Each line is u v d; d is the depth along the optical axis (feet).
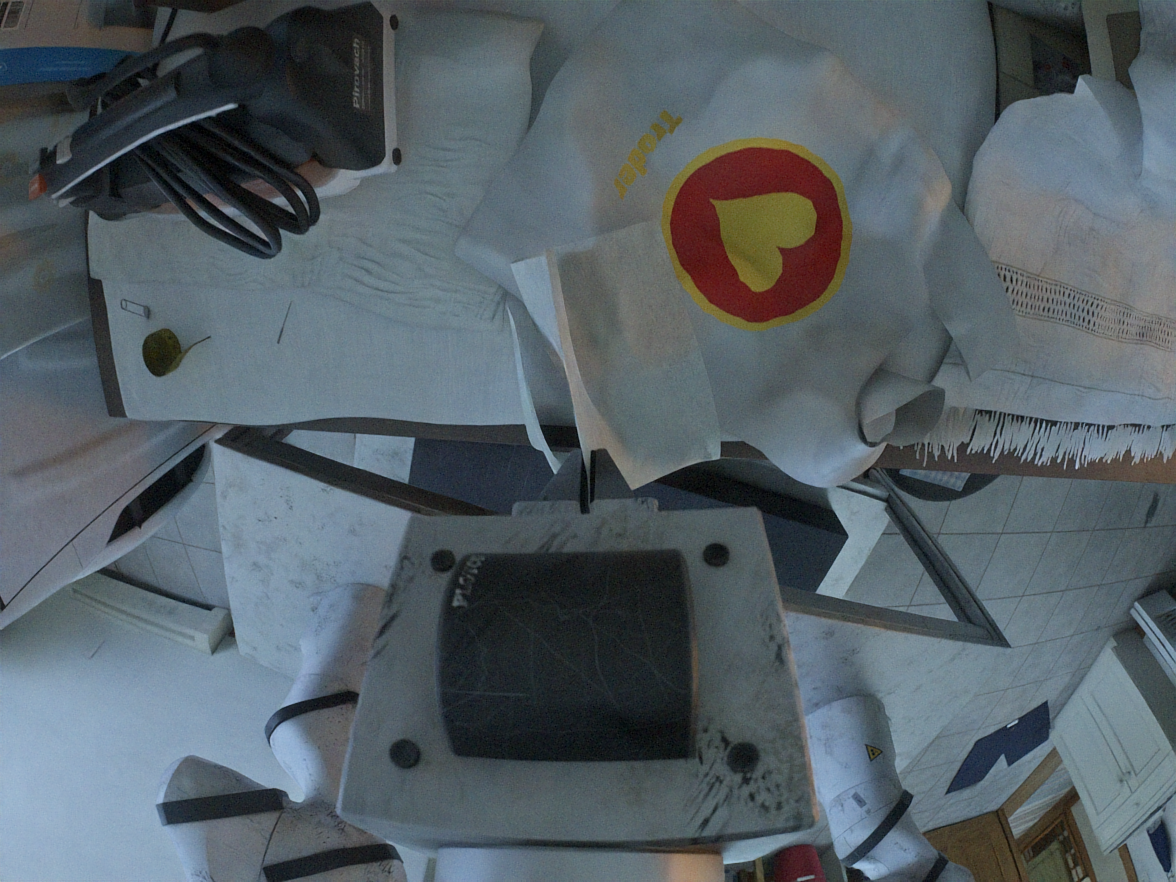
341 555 1.973
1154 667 4.031
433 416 1.273
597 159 0.943
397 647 0.357
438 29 0.862
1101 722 4.366
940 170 0.915
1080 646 4.925
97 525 1.673
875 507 3.559
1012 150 0.845
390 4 0.868
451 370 1.225
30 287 1.028
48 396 1.354
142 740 3.314
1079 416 1.165
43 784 2.227
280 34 0.534
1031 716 5.505
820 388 1.085
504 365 1.215
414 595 0.391
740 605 0.369
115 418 1.796
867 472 3.932
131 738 3.276
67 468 1.476
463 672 0.286
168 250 1.096
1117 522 4.100
